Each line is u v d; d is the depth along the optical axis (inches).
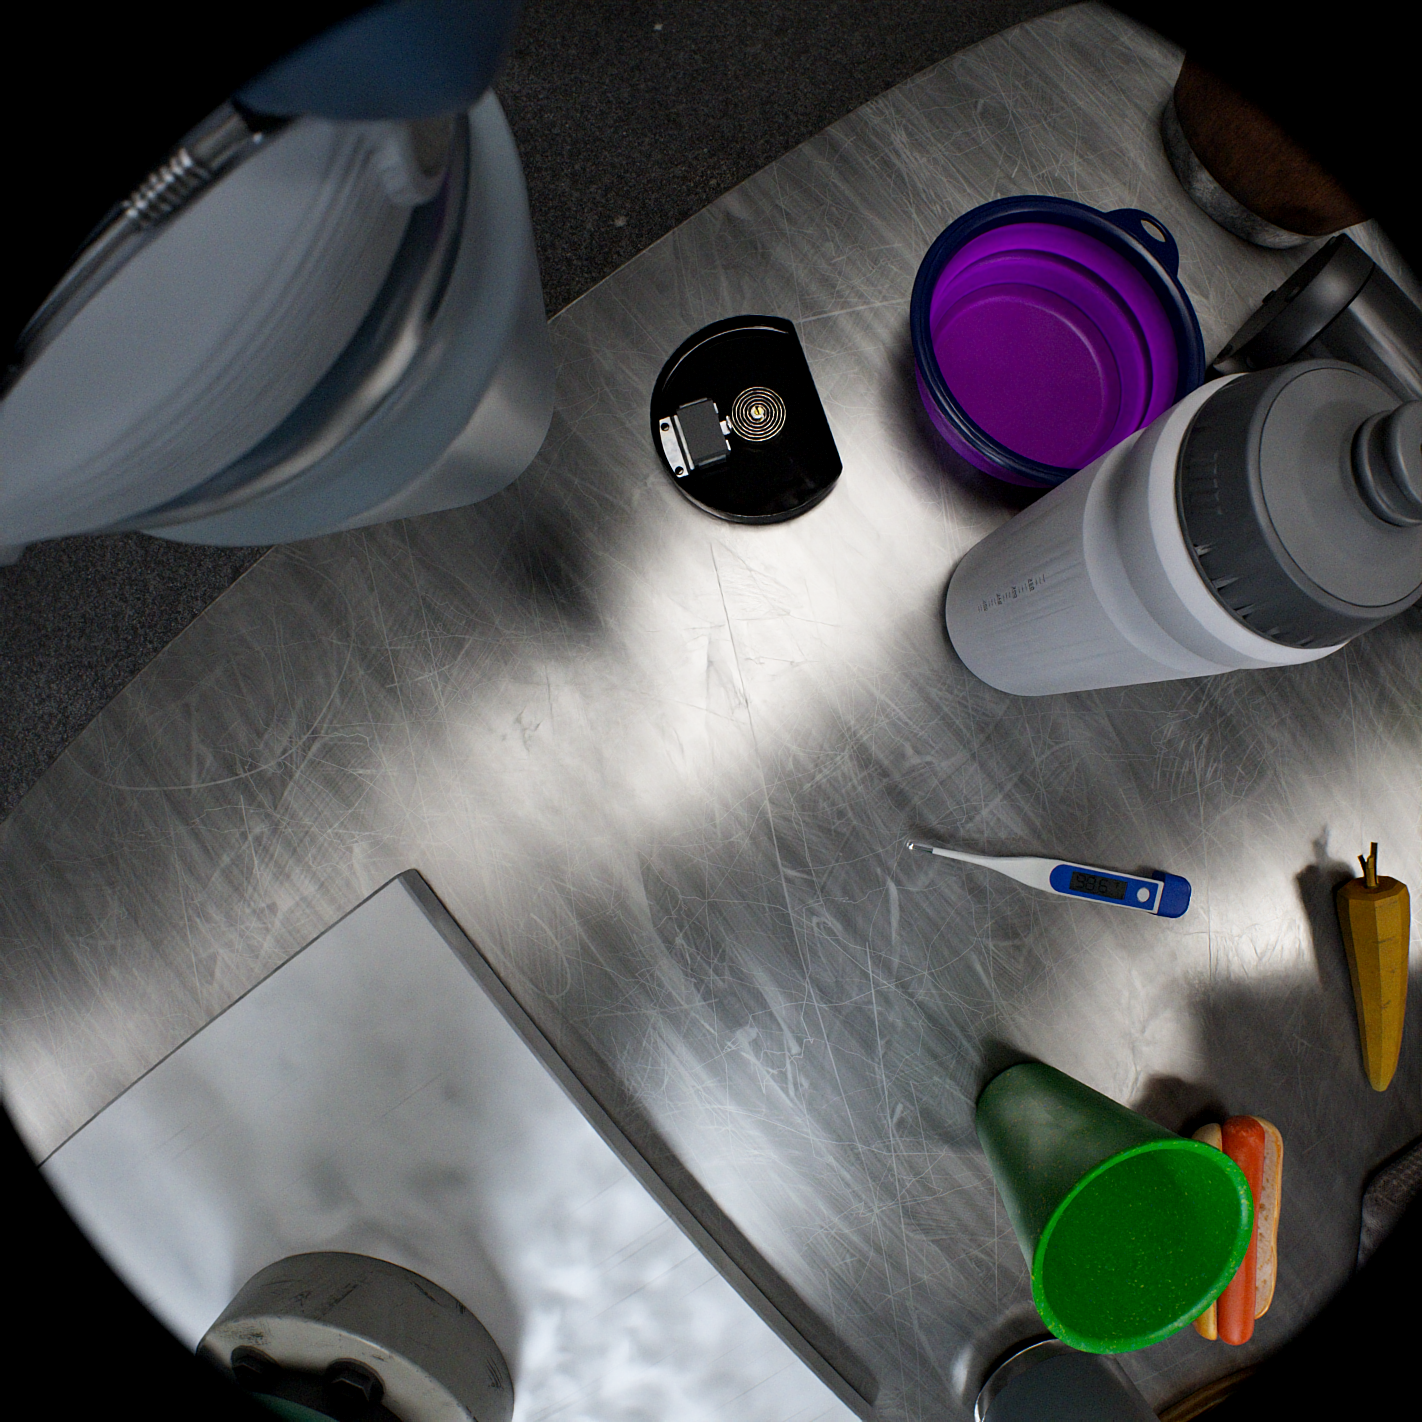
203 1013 11.77
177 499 2.02
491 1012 11.31
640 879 12.16
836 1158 12.32
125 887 11.71
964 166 12.46
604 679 12.13
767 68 46.30
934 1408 12.42
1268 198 11.15
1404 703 12.89
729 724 12.24
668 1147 12.18
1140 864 12.59
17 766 43.67
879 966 12.36
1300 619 5.62
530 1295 11.33
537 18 45.47
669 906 12.18
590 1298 11.38
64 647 43.89
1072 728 12.53
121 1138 10.97
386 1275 10.88
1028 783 12.49
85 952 11.66
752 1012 12.25
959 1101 12.43
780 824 12.28
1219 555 5.75
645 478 12.17
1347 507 5.08
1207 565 5.89
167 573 44.30
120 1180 10.95
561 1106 11.36
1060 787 12.52
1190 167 12.09
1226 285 12.72
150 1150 11.00
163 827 11.75
